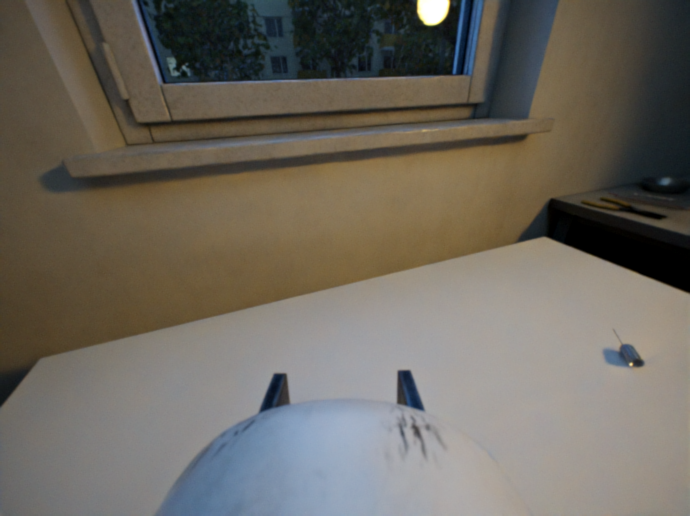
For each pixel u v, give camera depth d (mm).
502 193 737
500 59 689
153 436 283
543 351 353
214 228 544
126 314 571
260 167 518
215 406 309
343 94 594
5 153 400
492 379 321
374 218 649
